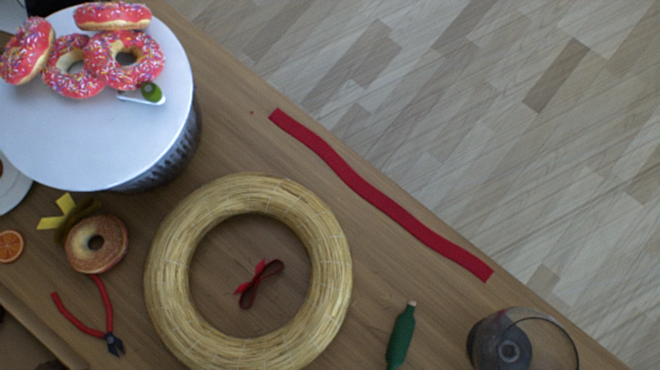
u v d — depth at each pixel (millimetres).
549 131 1578
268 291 736
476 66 1637
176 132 638
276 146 789
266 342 669
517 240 1499
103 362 718
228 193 710
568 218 1511
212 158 787
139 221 766
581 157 1555
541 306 721
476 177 1548
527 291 727
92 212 771
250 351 664
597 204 1519
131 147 630
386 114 1605
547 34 1658
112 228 733
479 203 1529
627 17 1666
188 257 717
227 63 826
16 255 753
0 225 770
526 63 1635
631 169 1542
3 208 762
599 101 1598
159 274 685
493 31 1666
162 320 672
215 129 798
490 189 1538
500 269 735
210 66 825
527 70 1630
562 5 1683
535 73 1626
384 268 740
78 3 754
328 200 766
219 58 828
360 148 1580
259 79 817
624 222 1504
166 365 715
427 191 1542
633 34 1651
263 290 736
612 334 1429
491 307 723
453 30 1671
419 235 749
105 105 637
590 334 1430
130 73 604
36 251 759
